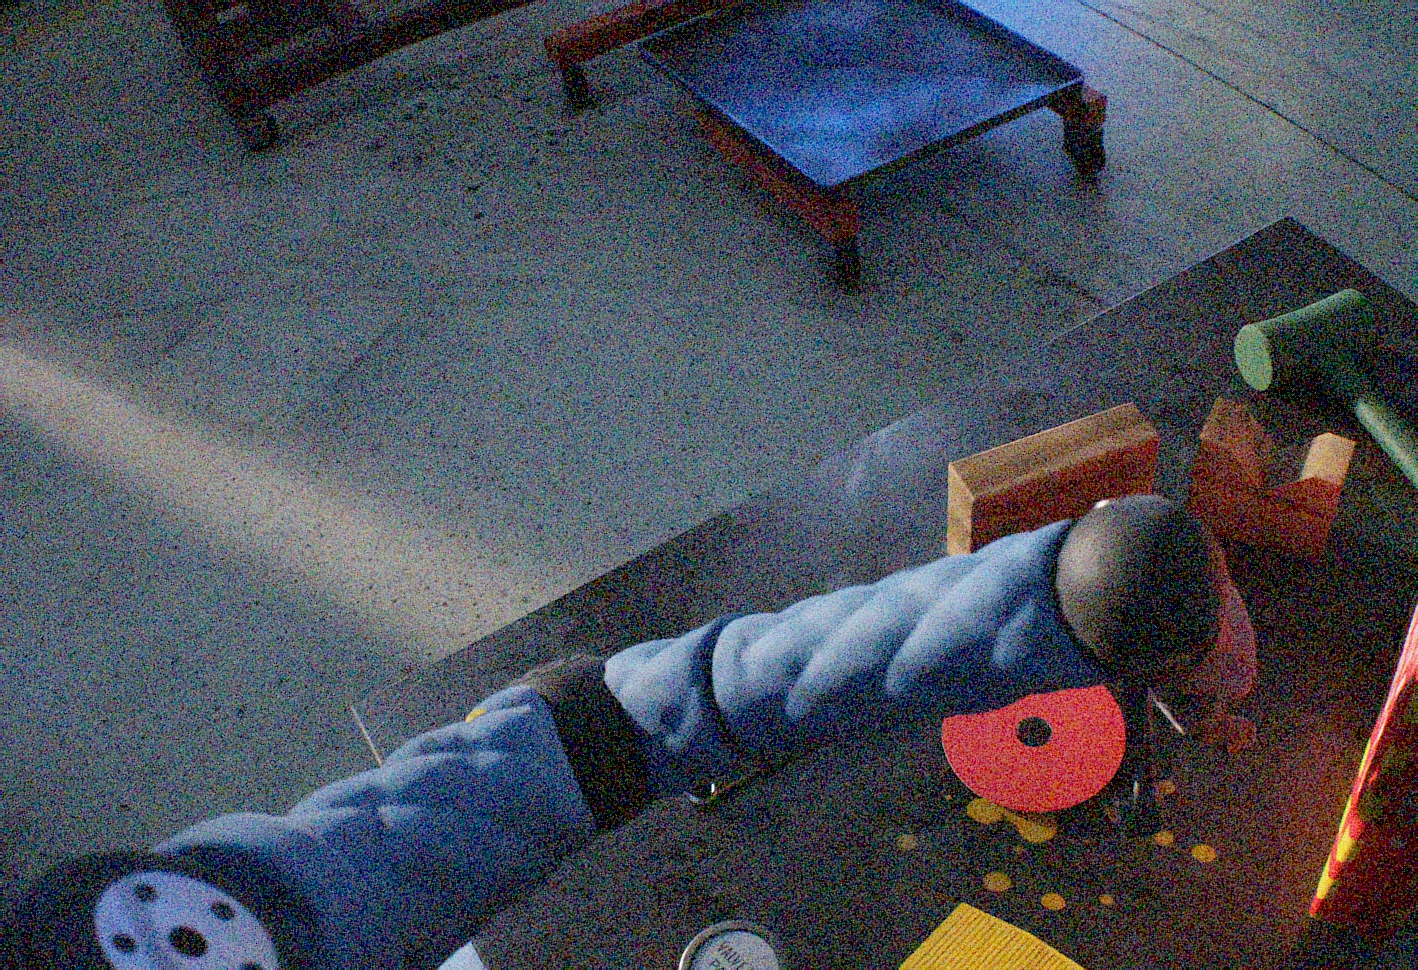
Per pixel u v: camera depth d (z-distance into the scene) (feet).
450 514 7.391
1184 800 2.579
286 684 6.771
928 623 1.856
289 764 6.438
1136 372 3.383
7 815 6.454
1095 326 3.518
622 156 9.488
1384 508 2.969
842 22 9.220
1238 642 2.113
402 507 7.483
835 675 1.943
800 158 8.139
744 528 3.231
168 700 6.811
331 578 7.209
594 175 9.377
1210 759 2.629
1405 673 2.248
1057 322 7.700
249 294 9.083
